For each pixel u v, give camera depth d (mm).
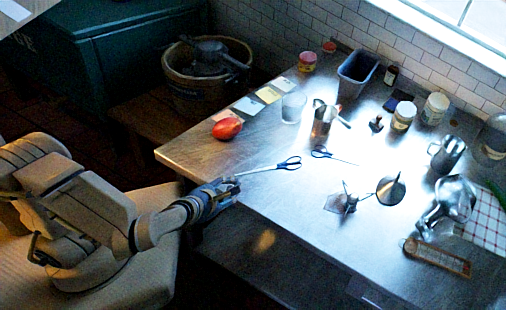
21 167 443
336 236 838
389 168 1072
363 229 881
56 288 591
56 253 520
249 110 1025
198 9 1432
